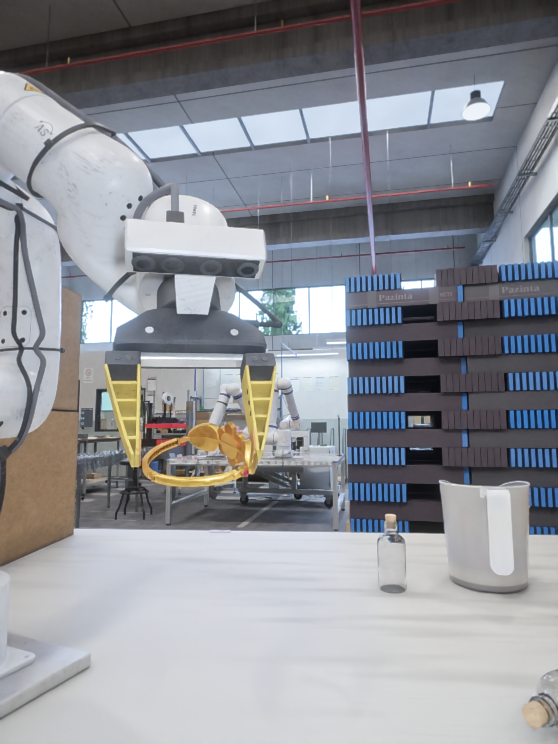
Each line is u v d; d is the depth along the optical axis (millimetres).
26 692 404
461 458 1531
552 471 1472
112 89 6355
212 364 355
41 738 360
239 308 14257
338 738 359
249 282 14201
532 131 8086
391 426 1585
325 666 465
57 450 970
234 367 371
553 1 5356
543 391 1486
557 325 1513
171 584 707
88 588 691
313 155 9326
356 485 1595
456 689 424
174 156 9476
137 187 424
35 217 530
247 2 5939
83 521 5562
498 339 1530
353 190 10732
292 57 5818
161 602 635
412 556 850
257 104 7832
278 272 14052
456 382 1547
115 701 408
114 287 452
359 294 1660
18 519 844
